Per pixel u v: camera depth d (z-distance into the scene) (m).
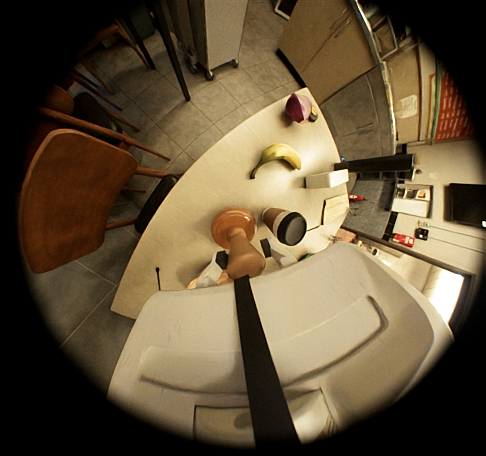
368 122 0.584
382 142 0.612
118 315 0.133
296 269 0.054
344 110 0.684
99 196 0.126
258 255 0.088
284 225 0.137
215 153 0.166
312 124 0.222
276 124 0.189
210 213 0.193
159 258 0.170
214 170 0.174
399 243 0.696
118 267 0.243
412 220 0.650
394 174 1.121
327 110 0.847
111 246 0.265
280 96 0.780
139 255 0.150
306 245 0.346
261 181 0.214
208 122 0.661
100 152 0.081
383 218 1.038
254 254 0.086
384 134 0.543
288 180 0.239
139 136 0.478
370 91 0.371
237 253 0.086
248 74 0.602
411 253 0.532
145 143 0.517
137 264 0.150
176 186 0.156
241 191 0.204
